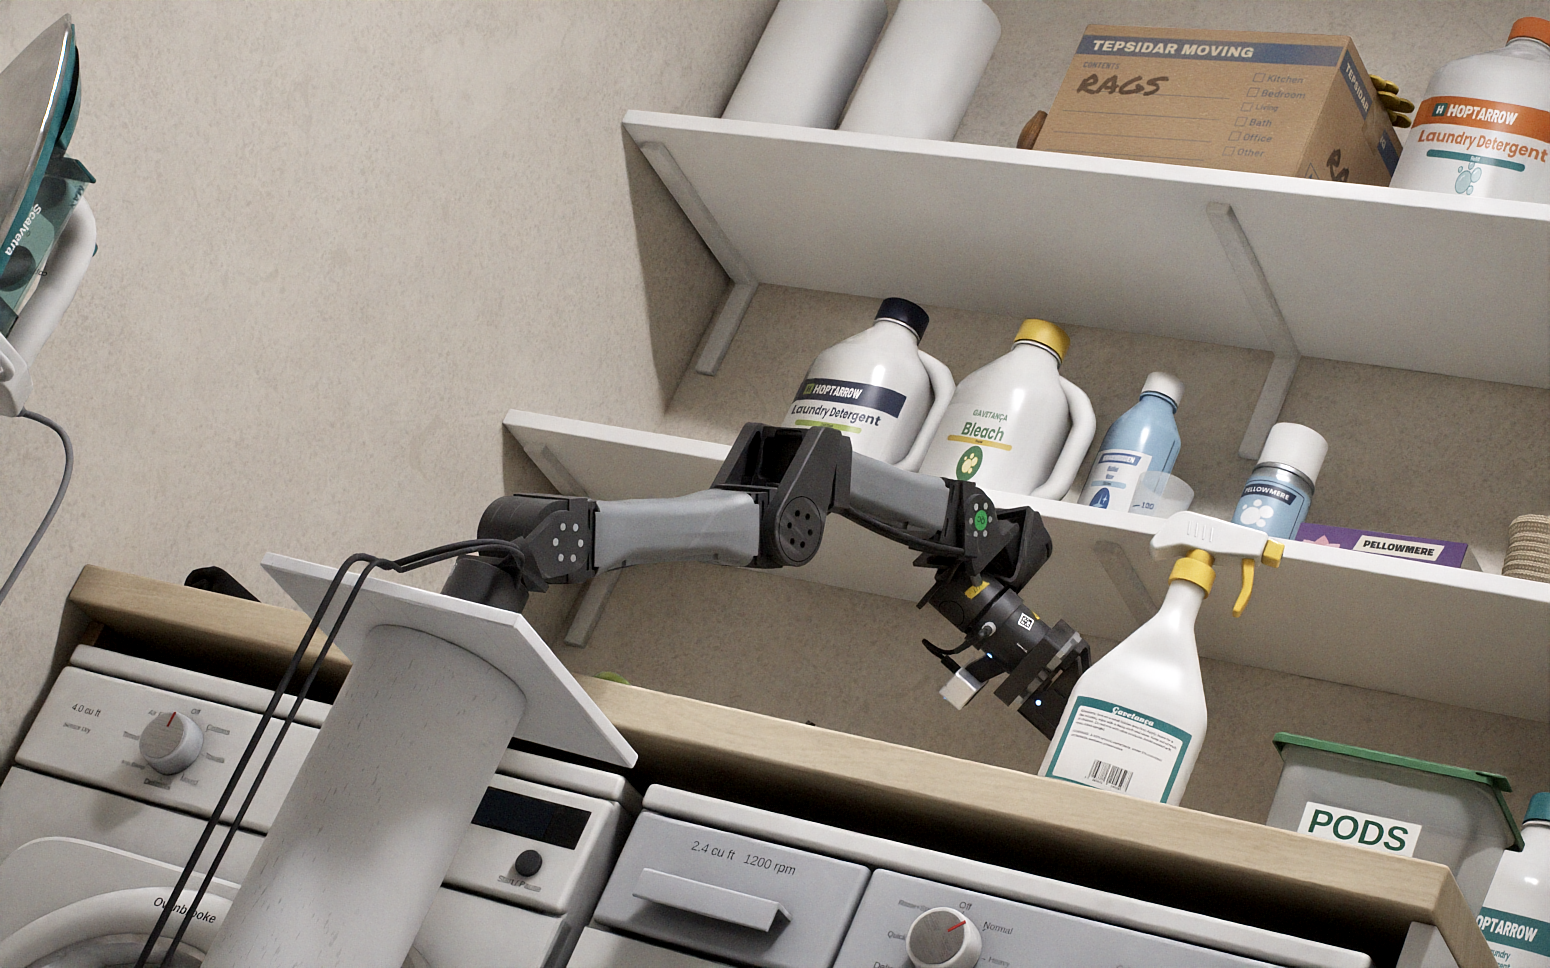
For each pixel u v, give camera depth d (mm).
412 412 3118
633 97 3356
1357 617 2822
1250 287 3087
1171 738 2294
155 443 2812
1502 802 2258
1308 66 3045
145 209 2756
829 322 3474
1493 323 2984
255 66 2848
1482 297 2951
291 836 2179
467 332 3174
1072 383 3126
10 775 2674
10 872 2577
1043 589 3056
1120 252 3155
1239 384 3205
